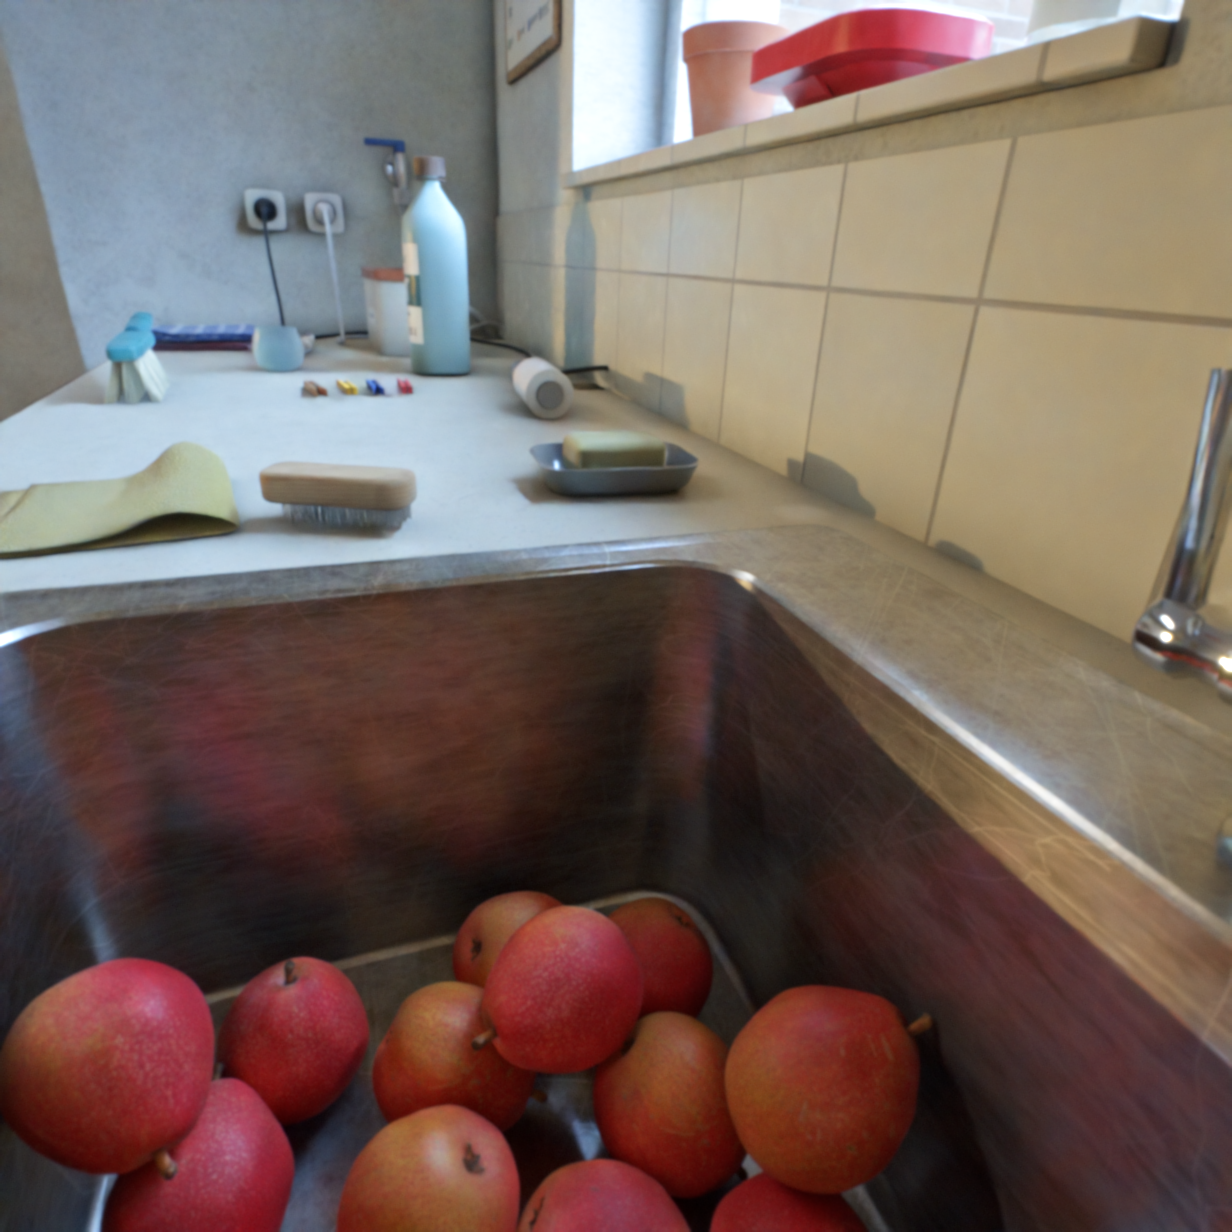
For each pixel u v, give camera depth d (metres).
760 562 0.453
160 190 1.359
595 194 1.019
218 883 0.433
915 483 0.504
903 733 0.324
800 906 0.409
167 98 1.311
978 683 0.330
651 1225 0.296
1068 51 0.360
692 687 0.479
